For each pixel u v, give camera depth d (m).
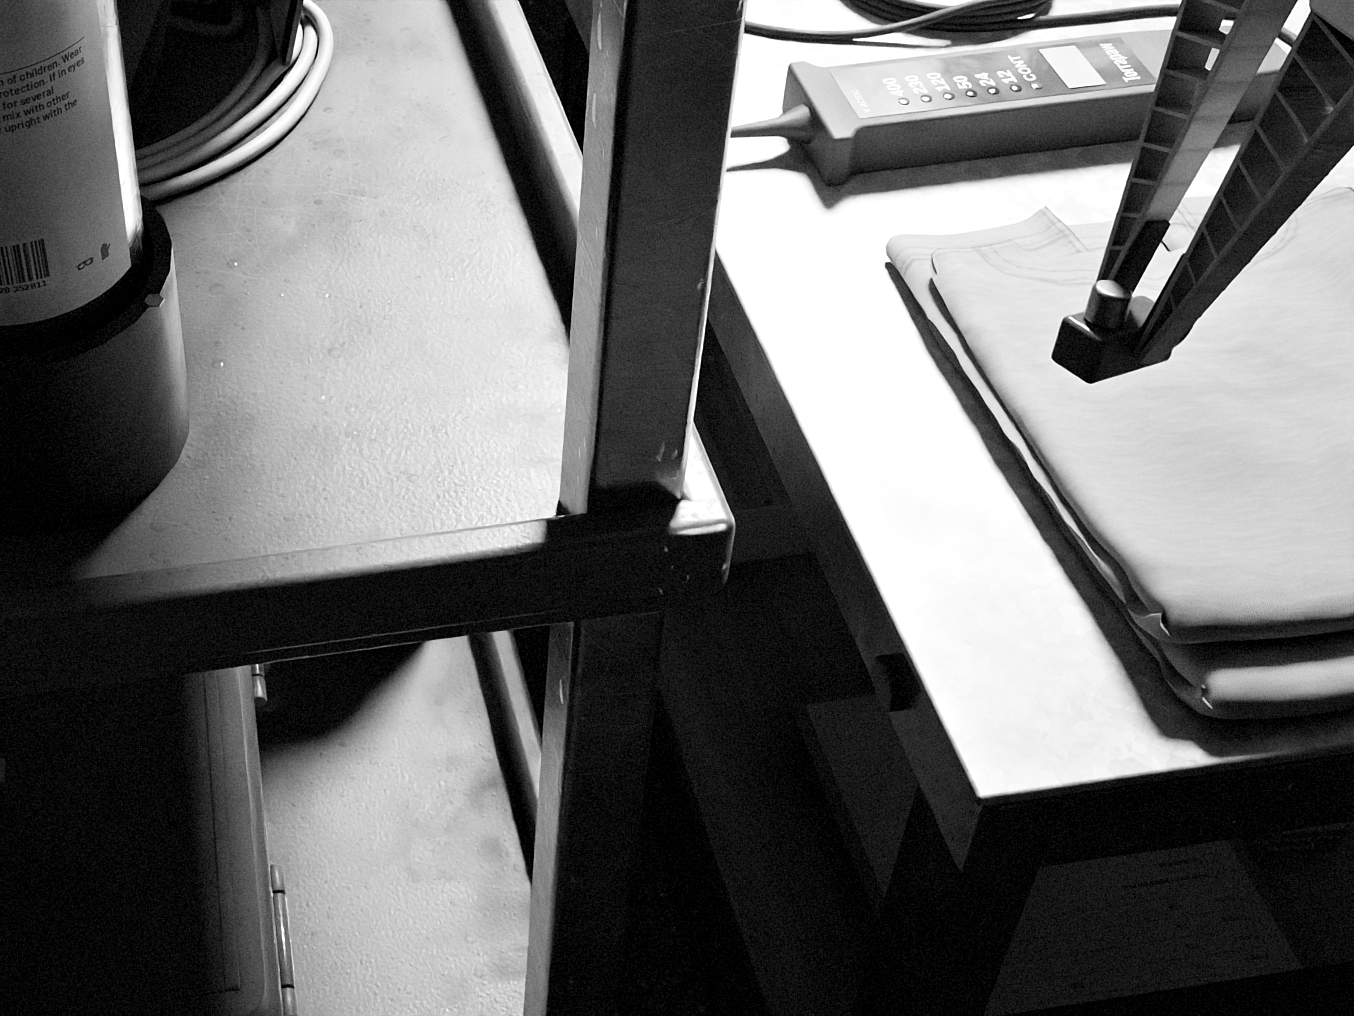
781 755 1.147
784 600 1.240
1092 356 0.462
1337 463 0.600
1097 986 1.003
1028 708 0.561
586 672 0.568
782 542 1.259
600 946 0.672
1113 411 0.630
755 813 1.117
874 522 0.621
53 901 0.743
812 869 1.087
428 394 0.595
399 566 0.510
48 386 0.520
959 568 0.604
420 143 0.699
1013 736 0.554
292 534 0.552
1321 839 1.071
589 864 0.637
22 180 0.484
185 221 0.670
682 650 1.212
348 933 0.821
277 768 0.889
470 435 0.580
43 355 0.518
